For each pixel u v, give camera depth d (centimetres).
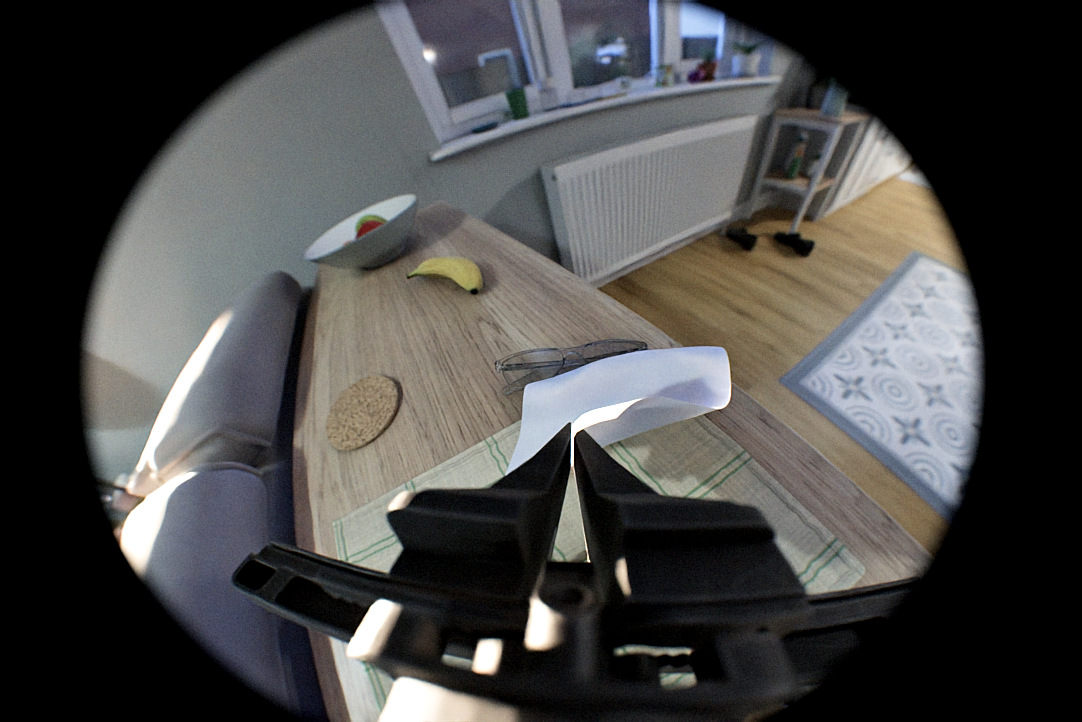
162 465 20.0
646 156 87.0
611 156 81.7
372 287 45.3
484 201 87.4
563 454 9.0
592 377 19.0
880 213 134.4
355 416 26.5
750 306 115.8
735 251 141.3
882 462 65.0
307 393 32.0
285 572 5.1
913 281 97.7
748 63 77.8
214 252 57.4
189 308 62.3
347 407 27.6
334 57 40.7
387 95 52.2
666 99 81.5
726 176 111.1
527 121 69.1
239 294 43.6
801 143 113.6
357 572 5.5
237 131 42.2
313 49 37.6
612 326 26.0
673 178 99.8
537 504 5.9
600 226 103.8
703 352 18.1
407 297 39.4
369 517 20.0
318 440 26.6
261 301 39.6
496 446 21.3
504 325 29.9
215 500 17.4
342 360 34.1
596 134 84.0
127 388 63.1
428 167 71.2
